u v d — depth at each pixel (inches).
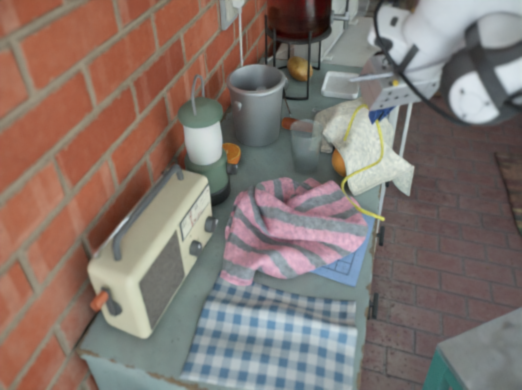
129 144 30.11
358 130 37.69
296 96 49.78
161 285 26.81
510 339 31.84
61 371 26.43
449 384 31.51
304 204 32.74
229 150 40.01
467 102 21.42
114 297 25.15
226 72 46.49
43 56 21.49
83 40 24.13
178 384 25.13
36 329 23.69
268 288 29.77
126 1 27.46
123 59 28.03
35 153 21.86
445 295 71.25
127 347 26.93
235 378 25.10
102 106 26.79
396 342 65.33
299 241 31.44
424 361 62.92
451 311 68.96
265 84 43.75
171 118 35.60
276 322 27.11
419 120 111.09
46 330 24.48
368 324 67.80
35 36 20.83
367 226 32.25
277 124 42.32
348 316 27.85
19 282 22.01
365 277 30.21
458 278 73.66
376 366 62.65
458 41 24.37
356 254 31.58
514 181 91.27
